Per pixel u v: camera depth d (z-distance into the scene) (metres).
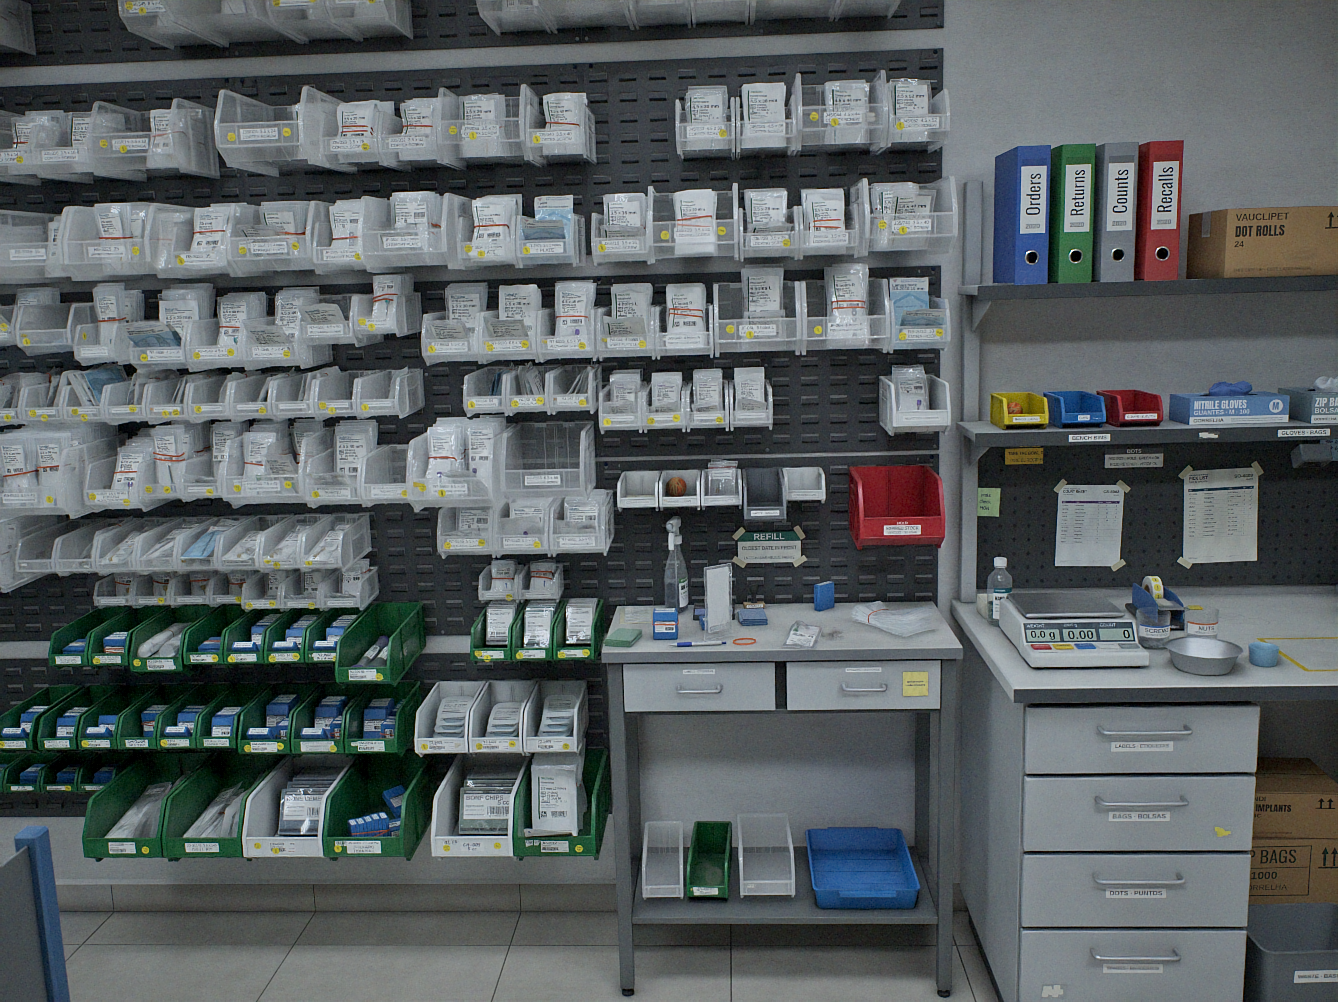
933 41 3.035
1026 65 3.034
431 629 3.373
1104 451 3.170
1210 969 2.668
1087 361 3.154
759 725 3.377
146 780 3.459
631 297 3.107
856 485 3.075
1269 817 2.952
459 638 3.379
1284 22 2.984
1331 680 2.541
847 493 3.243
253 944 3.373
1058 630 2.732
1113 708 2.577
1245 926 2.647
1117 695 2.546
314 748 3.158
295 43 3.112
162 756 3.468
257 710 3.283
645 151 3.115
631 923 3.034
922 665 2.870
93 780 3.408
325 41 3.106
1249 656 2.663
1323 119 3.019
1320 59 2.995
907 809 3.397
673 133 3.103
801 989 3.079
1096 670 2.650
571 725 3.226
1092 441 2.889
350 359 3.249
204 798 3.351
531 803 3.283
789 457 3.235
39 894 1.211
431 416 3.267
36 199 3.211
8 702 3.480
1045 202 2.821
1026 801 2.623
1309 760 3.119
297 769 3.454
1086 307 3.130
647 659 2.889
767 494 3.242
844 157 3.091
